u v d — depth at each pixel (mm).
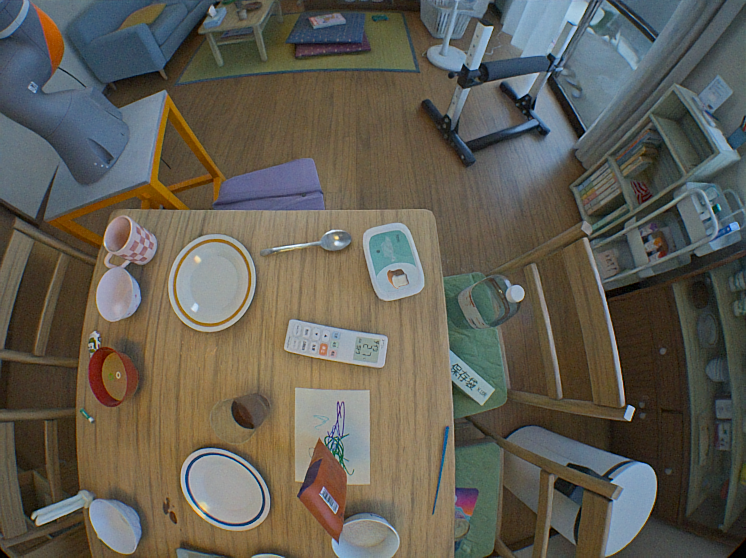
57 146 441
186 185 1121
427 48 2038
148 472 264
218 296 449
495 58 2048
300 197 809
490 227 1304
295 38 1825
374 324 449
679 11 627
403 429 360
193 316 417
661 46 799
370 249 467
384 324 449
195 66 1885
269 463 316
